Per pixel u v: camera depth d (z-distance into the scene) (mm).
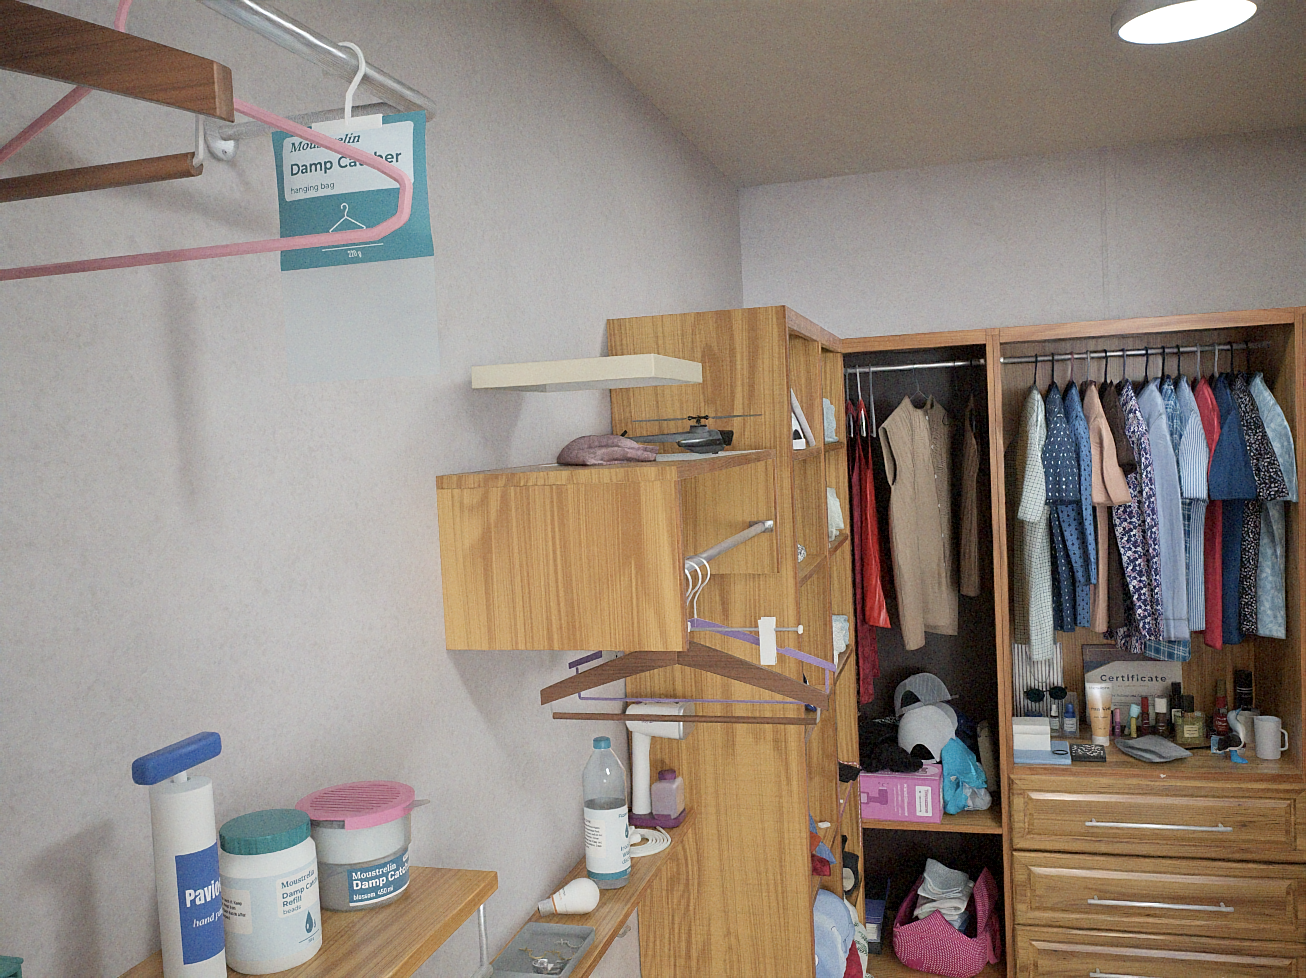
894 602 3918
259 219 1263
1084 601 3323
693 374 1859
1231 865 3159
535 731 1996
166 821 893
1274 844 3130
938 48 2586
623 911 1944
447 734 1666
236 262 1220
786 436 2365
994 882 3667
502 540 1634
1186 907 3164
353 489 1436
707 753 2459
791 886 2428
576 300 2284
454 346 1733
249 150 1249
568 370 1661
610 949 2352
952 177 3780
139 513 1065
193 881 899
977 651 3853
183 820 895
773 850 2434
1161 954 3229
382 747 1484
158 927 1070
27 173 950
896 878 3982
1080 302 3697
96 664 1006
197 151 489
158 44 486
